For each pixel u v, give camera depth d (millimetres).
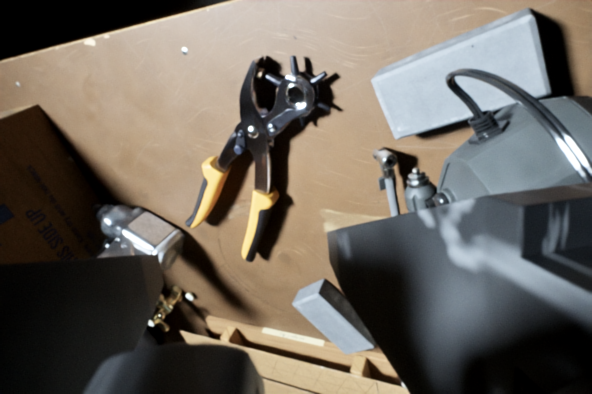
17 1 959
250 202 410
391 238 71
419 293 64
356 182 339
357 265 90
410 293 67
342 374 473
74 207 500
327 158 337
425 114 254
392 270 73
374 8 252
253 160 374
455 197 208
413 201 259
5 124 429
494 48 217
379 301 81
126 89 387
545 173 163
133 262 92
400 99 255
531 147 170
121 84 386
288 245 426
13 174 436
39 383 59
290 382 544
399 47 260
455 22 238
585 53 221
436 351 61
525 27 205
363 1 253
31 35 1323
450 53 227
